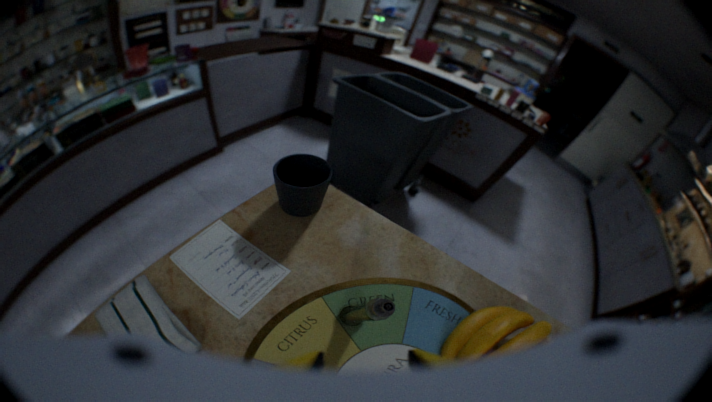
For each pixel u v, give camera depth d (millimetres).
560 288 1336
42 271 641
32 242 558
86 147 733
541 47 1931
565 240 1723
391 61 1329
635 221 1230
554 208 2029
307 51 1569
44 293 563
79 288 723
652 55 723
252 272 291
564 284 1367
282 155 1764
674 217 906
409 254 357
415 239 379
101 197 973
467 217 1672
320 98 1956
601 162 2327
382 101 841
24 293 455
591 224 1997
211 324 229
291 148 1840
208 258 289
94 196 922
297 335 245
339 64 1594
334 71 1667
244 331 234
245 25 2015
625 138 1844
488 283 340
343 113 1054
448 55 2431
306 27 2500
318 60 1640
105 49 1008
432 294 314
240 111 1559
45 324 437
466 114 1347
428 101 956
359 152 1147
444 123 1034
